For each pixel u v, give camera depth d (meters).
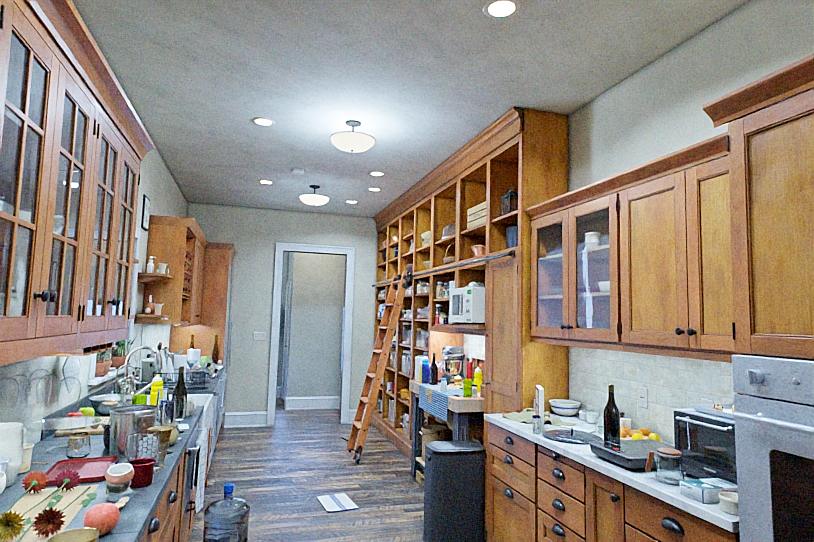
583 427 3.027
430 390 4.491
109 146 2.080
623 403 3.039
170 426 2.099
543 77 3.185
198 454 3.035
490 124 3.963
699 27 2.624
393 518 3.941
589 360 3.358
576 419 3.271
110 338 2.242
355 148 3.958
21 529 1.441
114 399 3.135
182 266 4.649
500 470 3.164
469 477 3.489
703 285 2.179
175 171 5.540
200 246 5.767
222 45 2.914
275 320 7.216
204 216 7.081
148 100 3.704
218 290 6.263
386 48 2.891
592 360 3.329
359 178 5.602
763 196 1.633
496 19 2.589
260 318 7.178
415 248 5.905
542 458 2.727
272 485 4.627
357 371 7.499
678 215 2.313
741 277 1.678
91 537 1.104
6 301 1.290
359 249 7.656
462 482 3.473
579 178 3.584
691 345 2.209
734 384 1.653
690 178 2.261
